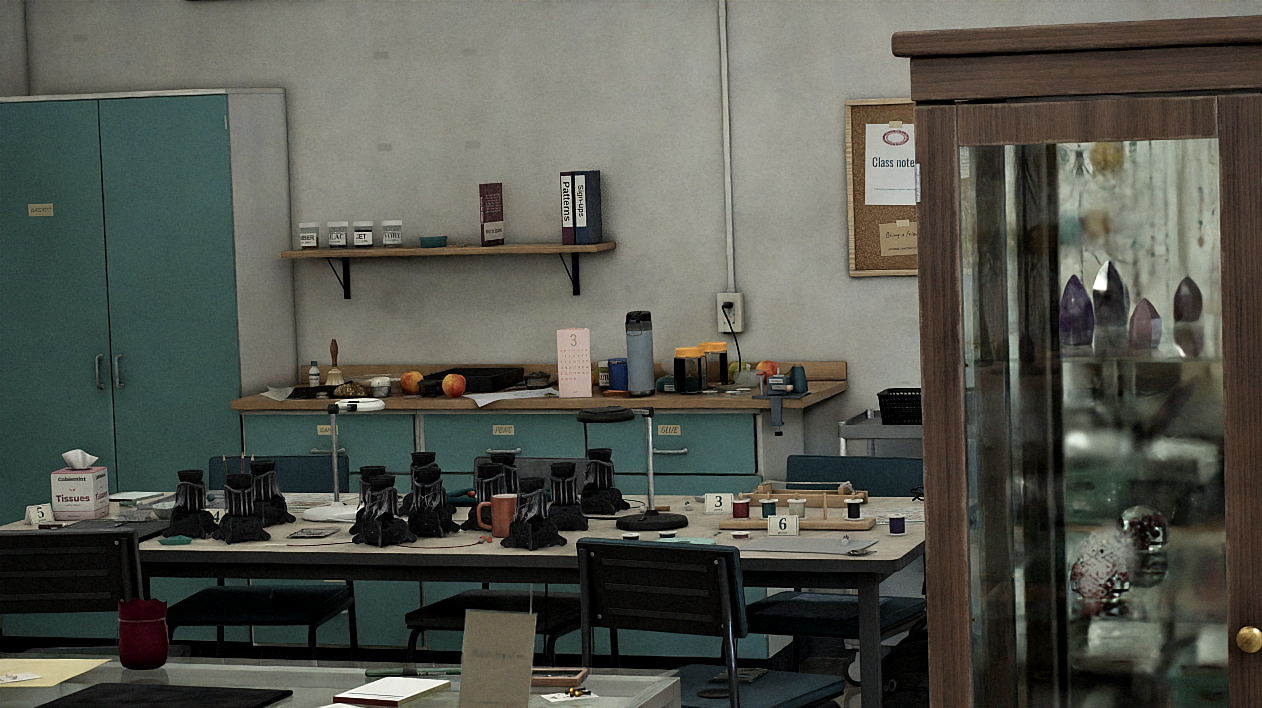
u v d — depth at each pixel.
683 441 8.536
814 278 8.906
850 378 8.898
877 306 8.852
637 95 9.030
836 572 6.294
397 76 9.273
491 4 9.152
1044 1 8.613
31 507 7.242
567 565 6.408
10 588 6.559
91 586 6.543
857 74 8.807
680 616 5.997
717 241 8.991
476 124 9.204
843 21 8.806
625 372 8.729
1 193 9.242
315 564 6.678
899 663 6.724
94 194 9.140
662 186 9.031
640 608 6.051
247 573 6.734
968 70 3.247
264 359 9.223
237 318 9.040
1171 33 3.155
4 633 9.381
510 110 9.164
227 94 8.989
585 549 6.086
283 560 6.621
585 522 6.780
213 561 6.677
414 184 9.287
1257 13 8.425
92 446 9.222
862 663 6.285
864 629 6.277
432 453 7.160
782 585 6.334
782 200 8.915
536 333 9.203
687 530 6.731
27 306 9.249
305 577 6.689
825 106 8.847
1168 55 3.178
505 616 3.582
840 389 8.814
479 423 8.731
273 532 6.944
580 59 9.077
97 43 9.592
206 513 6.937
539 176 9.154
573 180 8.933
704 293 9.019
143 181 9.083
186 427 9.113
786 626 7.037
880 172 8.799
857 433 8.409
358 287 9.379
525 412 8.680
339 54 9.328
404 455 8.816
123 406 9.175
